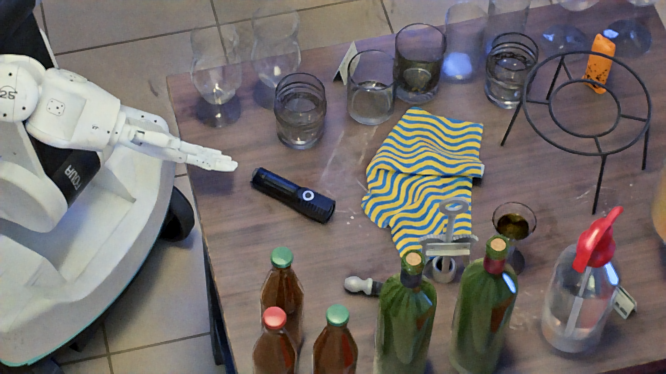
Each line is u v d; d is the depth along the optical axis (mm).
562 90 2427
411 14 3649
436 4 3667
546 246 2268
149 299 3213
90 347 3149
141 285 3231
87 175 2770
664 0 3686
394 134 2359
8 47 2478
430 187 2300
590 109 2408
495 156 2355
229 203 2300
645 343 2182
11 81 2134
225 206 2297
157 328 3175
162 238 3272
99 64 3551
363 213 2295
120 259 2891
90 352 3142
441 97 2416
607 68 2374
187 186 3370
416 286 1937
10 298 2776
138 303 3207
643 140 2377
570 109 2407
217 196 2307
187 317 3191
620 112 2253
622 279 2239
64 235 2943
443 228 2280
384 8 3659
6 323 2752
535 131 2216
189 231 3203
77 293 2846
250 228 2277
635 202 2313
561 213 2300
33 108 2148
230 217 2287
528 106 2409
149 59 3562
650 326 2197
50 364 2934
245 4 3658
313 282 2228
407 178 2326
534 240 2273
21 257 2824
